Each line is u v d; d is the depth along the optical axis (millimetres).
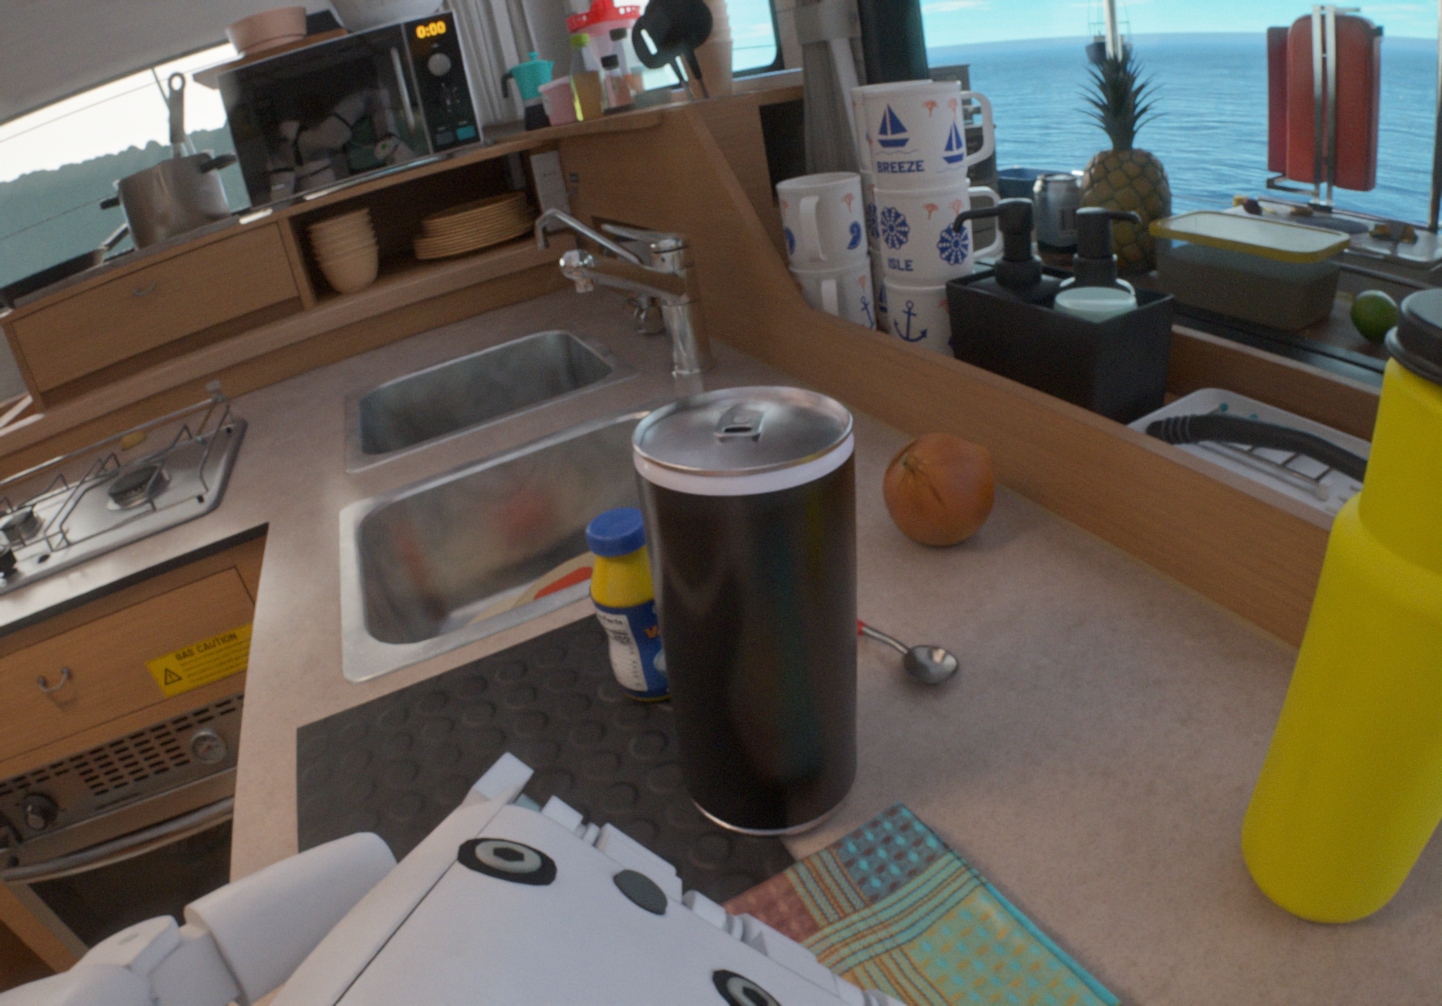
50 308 1085
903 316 719
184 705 788
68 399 1159
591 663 477
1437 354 160
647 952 58
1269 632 389
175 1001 65
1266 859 250
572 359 1185
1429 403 165
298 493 809
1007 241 630
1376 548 191
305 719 469
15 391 1465
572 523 839
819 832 347
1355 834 212
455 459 812
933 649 432
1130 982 249
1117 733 361
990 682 412
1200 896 272
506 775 82
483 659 496
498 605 797
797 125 1090
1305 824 228
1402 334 175
